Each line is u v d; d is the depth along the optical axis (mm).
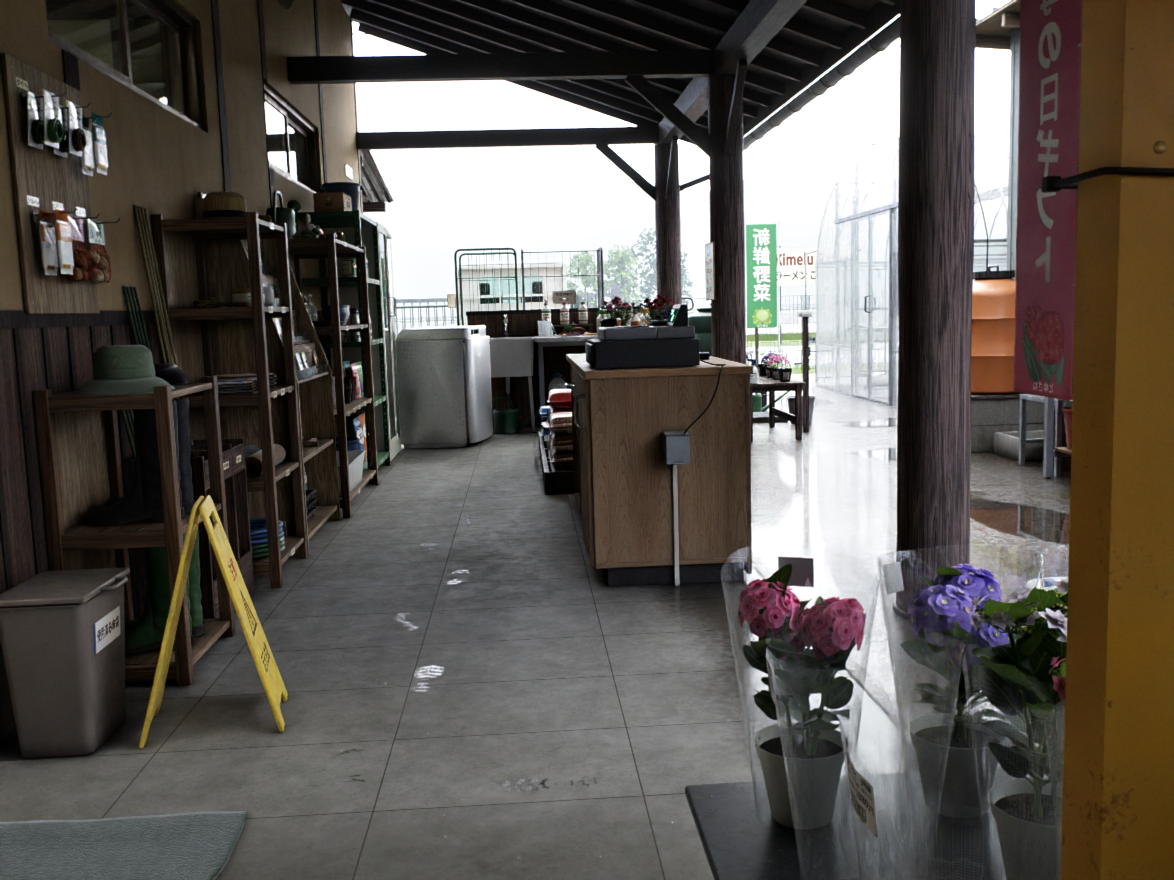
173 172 4464
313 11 7793
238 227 4186
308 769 2602
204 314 4218
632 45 7870
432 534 5332
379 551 4984
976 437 7555
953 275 3499
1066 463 6643
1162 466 467
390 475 7341
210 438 3622
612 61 6934
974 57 3454
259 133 5998
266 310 4320
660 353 4191
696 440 4155
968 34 3422
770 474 6884
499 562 4692
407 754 2673
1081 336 487
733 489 4188
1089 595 489
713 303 7168
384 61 6845
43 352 3186
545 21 7885
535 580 4359
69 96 3409
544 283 14272
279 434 4863
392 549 5018
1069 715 512
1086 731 496
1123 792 485
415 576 4487
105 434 3598
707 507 4190
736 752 2624
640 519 4179
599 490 4154
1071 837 514
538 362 9981
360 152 10123
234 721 2927
